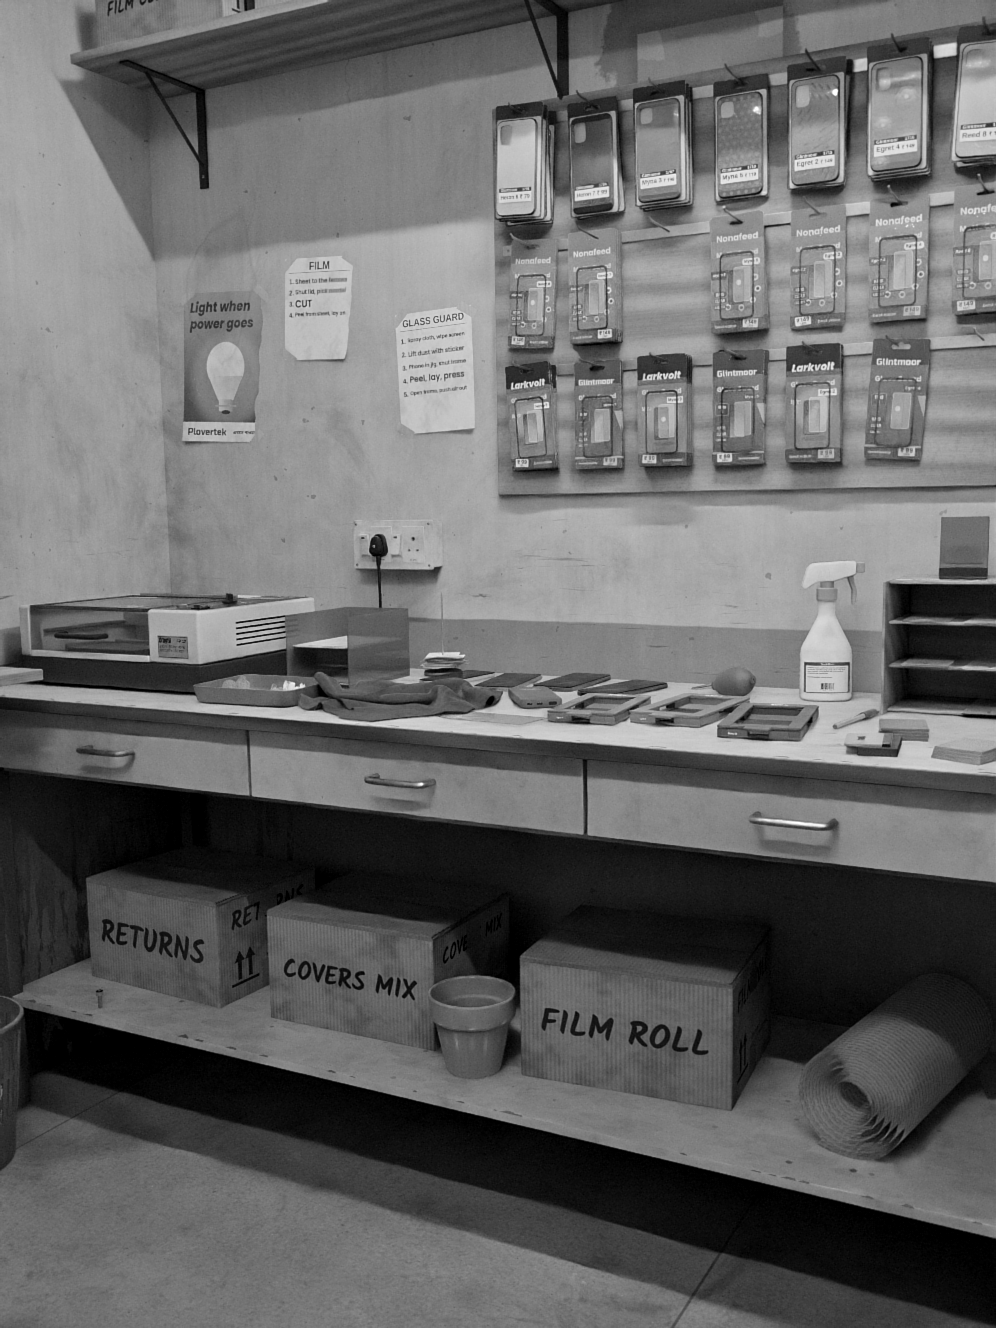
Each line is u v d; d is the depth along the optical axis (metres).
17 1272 1.950
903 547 2.147
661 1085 1.989
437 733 1.897
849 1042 1.816
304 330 2.656
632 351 2.314
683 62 2.223
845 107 2.066
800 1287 1.879
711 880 2.379
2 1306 1.867
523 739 1.830
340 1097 2.507
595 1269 1.932
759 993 2.104
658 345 2.290
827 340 2.151
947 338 2.060
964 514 2.095
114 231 2.714
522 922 2.581
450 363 2.503
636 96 2.204
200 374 2.795
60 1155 2.301
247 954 2.438
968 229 2.001
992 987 2.164
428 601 2.595
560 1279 1.909
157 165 2.786
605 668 2.429
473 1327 1.801
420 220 2.500
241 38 2.406
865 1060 1.781
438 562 2.551
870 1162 1.794
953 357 2.062
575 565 2.433
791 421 2.167
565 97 2.316
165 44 2.431
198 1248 2.005
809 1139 1.861
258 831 2.875
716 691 2.234
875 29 2.071
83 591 2.685
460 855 2.631
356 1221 2.072
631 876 2.455
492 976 2.356
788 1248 1.977
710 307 2.238
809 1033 2.228
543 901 2.552
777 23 2.141
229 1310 1.849
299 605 2.507
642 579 2.372
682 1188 2.155
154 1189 2.180
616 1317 1.818
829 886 2.275
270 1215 2.094
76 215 2.623
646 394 2.269
